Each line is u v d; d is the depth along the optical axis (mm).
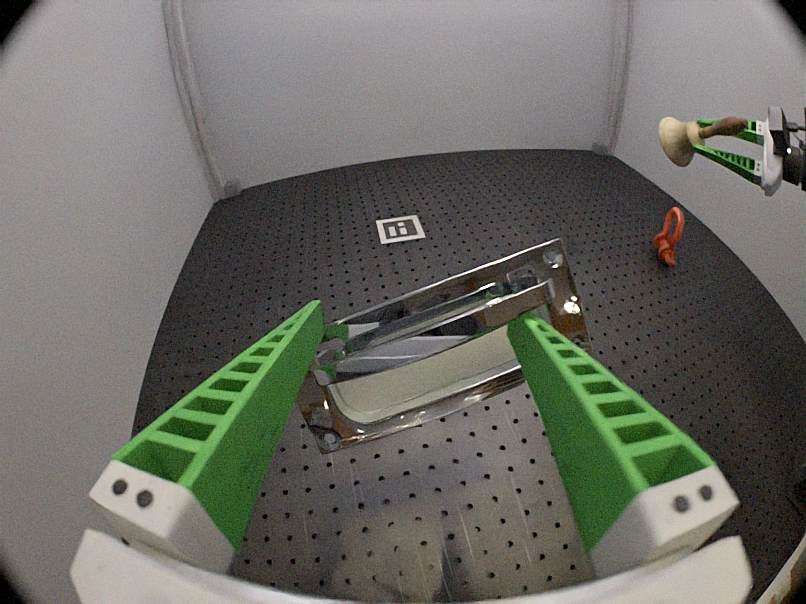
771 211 388
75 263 266
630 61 658
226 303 493
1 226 130
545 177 756
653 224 609
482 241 566
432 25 605
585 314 438
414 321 151
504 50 673
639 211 648
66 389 223
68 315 247
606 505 53
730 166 258
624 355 383
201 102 599
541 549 239
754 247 469
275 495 290
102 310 318
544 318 158
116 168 350
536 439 321
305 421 154
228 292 511
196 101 573
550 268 150
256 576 226
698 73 445
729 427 277
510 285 150
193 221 646
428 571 236
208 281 537
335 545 256
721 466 245
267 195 759
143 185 436
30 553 74
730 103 394
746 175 237
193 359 416
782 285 394
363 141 806
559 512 262
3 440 105
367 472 310
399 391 166
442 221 615
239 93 626
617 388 77
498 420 341
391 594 221
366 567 241
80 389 248
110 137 321
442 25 608
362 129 781
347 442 156
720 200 547
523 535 252
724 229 558
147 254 450
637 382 352
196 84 559
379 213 648
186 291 523
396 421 155
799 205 295
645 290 465
